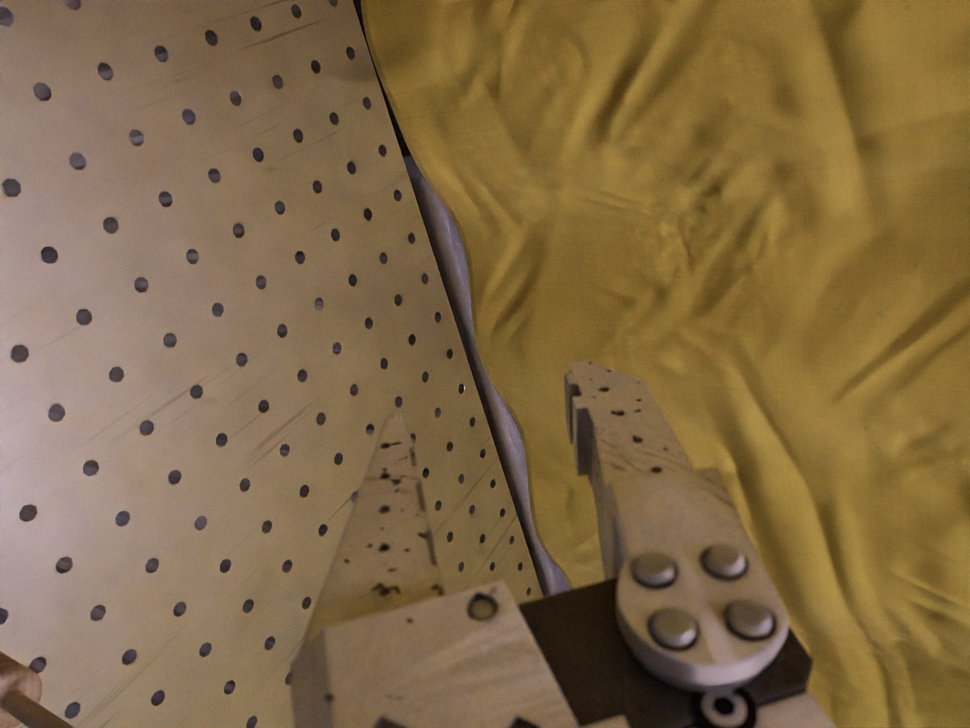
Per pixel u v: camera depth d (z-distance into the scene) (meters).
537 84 0.362
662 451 0.144
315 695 0.102
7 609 0.267
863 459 0.404
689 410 0.437
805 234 0.358
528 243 0.444
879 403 0.369
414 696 0.099
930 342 0.341
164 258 0.309
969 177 0.307
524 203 0.424
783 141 0.328
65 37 0.272
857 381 0.367
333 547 0.395
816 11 0.288
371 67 0.398
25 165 0.264
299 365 0.370
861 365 0.362
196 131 0.318
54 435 0.278
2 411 0.263
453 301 0.582
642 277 0.412
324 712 0.099
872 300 0.350
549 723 0.094
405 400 0.435
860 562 0.429
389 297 0.419
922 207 0.325
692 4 0.307
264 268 0.350
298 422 0.372
